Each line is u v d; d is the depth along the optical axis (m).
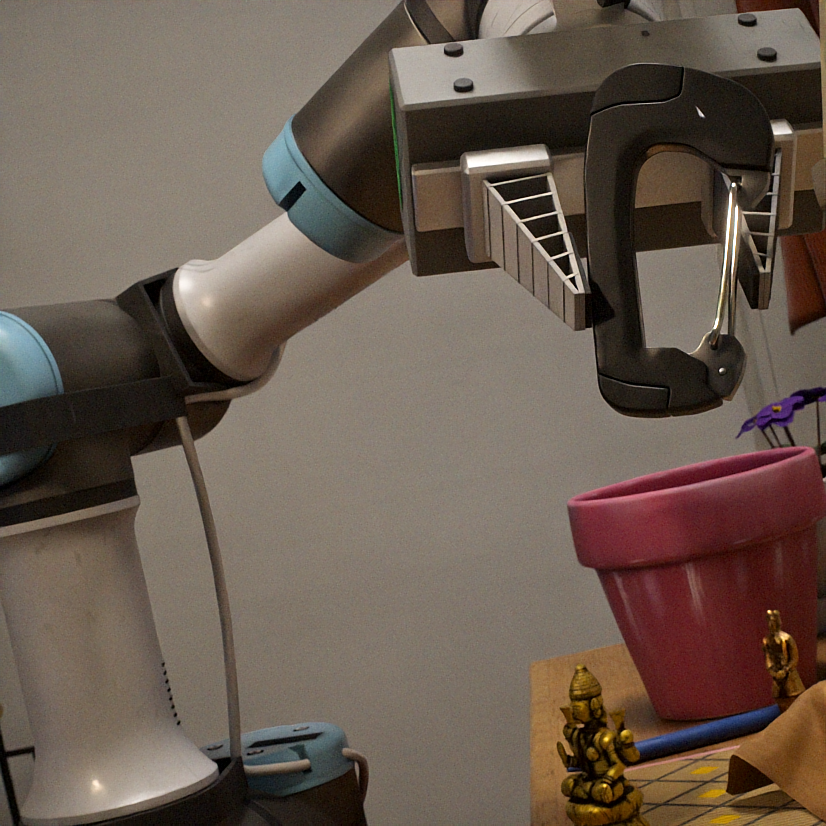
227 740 0.975
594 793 0.776
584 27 0.602
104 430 0.813
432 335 2.865
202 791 0.818
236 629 2.897
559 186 0.582
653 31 0.595
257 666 2.897
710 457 2.845
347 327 2.872
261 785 0.905
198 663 2.903
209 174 2.878
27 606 0.812
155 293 0.889
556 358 2.854
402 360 2.869
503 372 2.860
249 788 0.902
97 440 0.815
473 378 2.863
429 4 0.696
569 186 0.583
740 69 0.572
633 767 0.940
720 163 0.533
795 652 0.940
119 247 2.890
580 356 2.852
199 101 2.875
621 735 0.772
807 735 0.784
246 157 2.874
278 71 2.867
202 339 0.871
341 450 2.879
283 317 0.868
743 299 2.687
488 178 0.564
